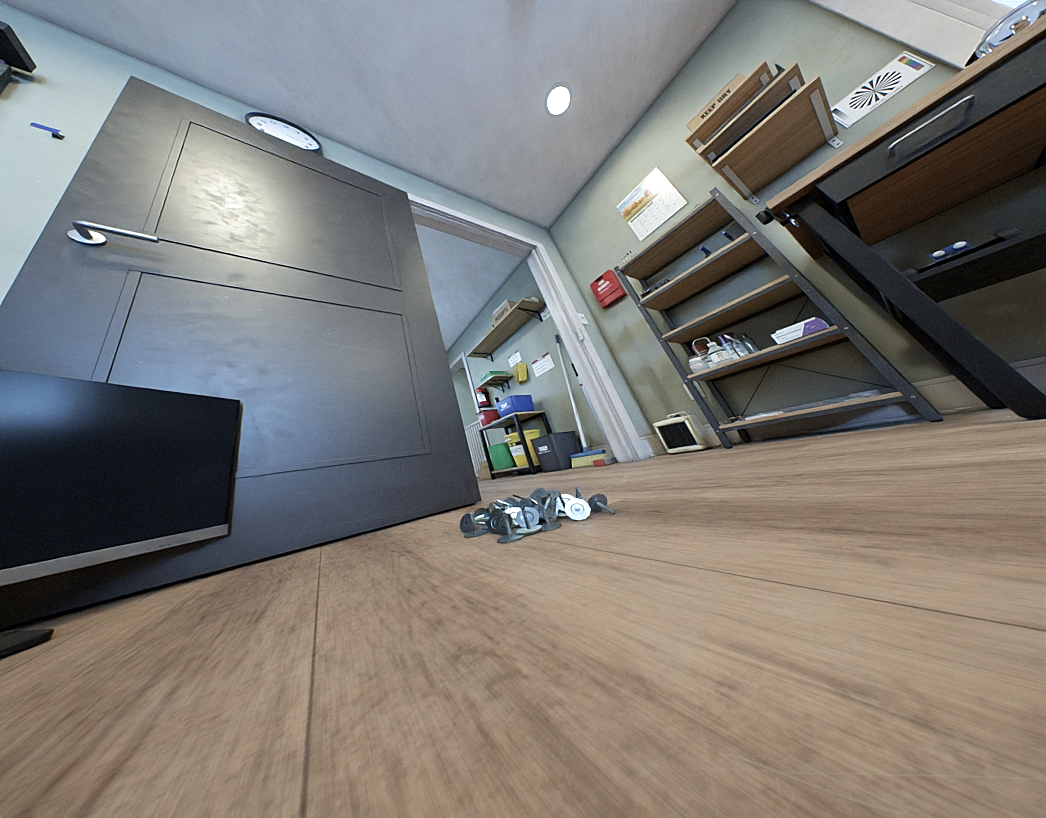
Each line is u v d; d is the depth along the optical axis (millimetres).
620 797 78
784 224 782
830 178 679
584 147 1748
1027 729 76
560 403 2247
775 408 1183
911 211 760
